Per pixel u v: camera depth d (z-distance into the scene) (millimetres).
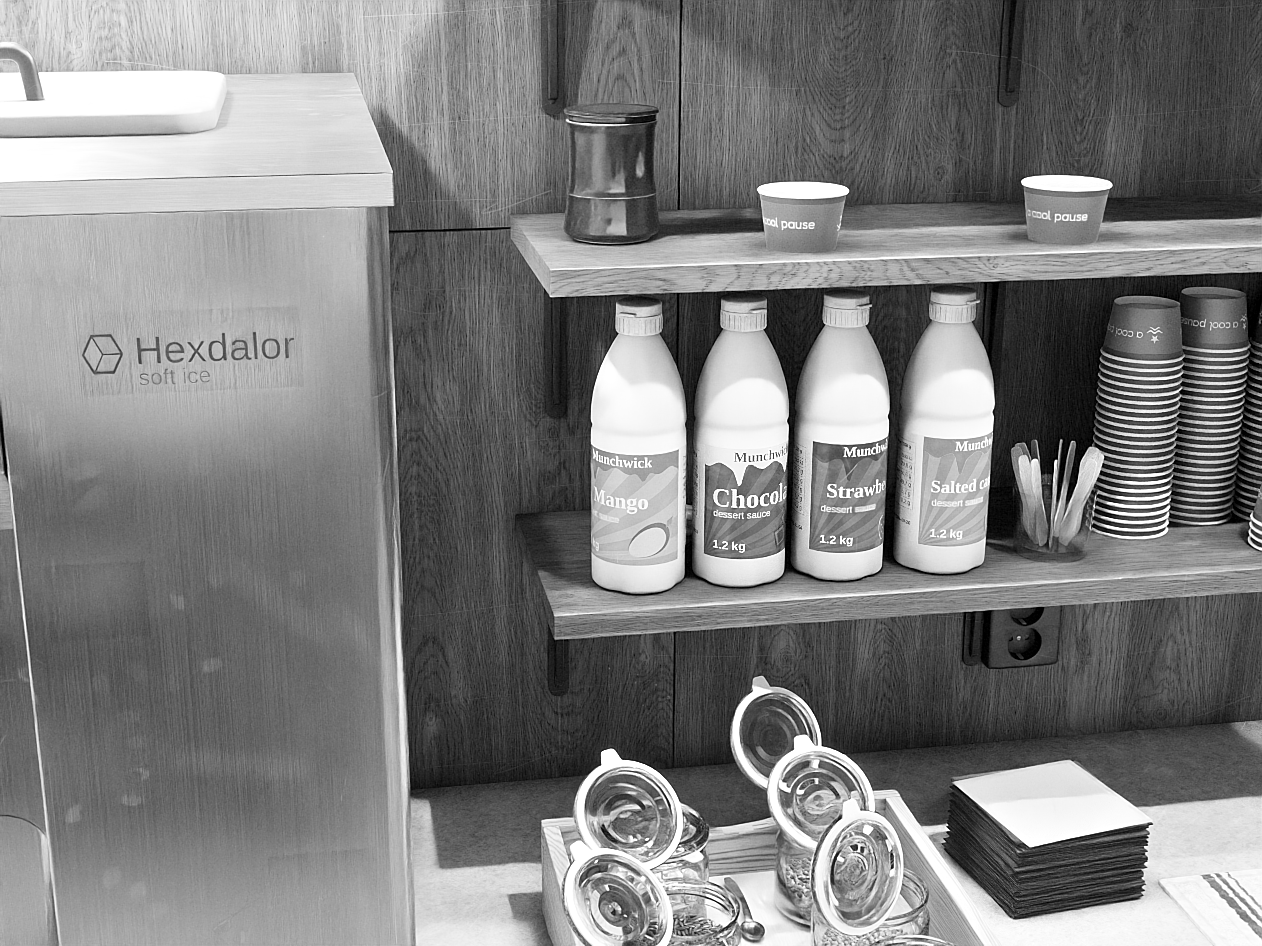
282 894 1181
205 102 1262
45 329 1045
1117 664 2042
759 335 1609
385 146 1722
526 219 1734
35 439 1063
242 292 1059
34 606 1093
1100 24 1813
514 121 1737
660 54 1743
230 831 1161
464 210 1754
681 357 1839
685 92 1758
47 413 1060
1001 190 1847
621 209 1590
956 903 1532
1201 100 1857
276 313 1066
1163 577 1690
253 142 1182
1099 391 1777
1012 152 1837
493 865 1778
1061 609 1985
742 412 1600
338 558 1119
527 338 1804
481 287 1780
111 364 1058
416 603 1868
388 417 1102
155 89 1375
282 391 1081
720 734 1978
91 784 1134
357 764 1163
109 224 1033
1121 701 2058
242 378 1074
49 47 1641
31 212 1021
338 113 1348
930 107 1807
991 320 1881
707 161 1783
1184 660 2057
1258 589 1713
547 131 1745
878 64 1784
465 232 1761
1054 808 1726
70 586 1093
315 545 1114
